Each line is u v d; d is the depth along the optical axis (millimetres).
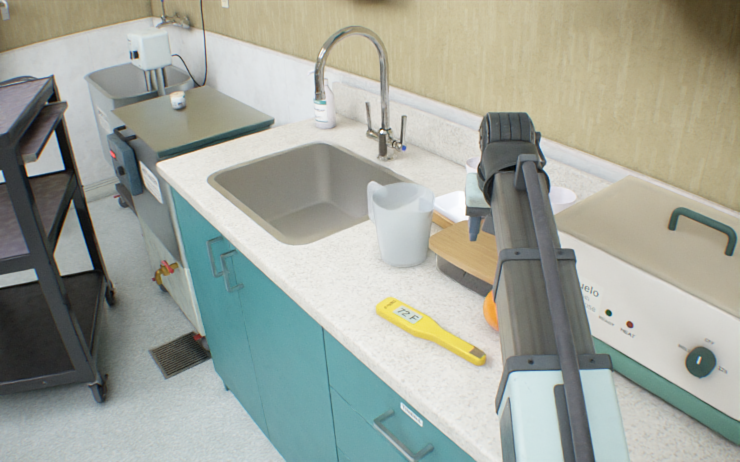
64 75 2976
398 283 1024
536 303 541
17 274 2675
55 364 1837
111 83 3018
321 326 1046
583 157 1187
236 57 2395
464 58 1376
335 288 1016
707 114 944
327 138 1646
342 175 1596
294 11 1917
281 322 1213
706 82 924
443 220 1157
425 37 1458
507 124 738
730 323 620
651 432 709
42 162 3081
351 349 910
